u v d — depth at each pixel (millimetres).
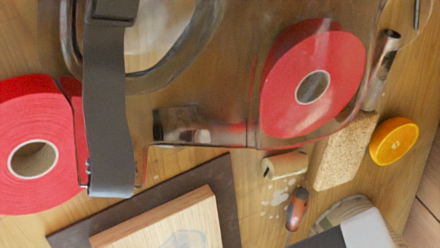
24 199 463
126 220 586
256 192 679
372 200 856
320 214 799
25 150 464
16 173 441
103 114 337
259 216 720
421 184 908
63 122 431
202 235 639
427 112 762
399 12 587
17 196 457
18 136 417
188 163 581
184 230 616
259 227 738
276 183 688
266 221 737
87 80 330
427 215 924
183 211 591
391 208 914
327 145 649
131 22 344
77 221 554
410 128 698
